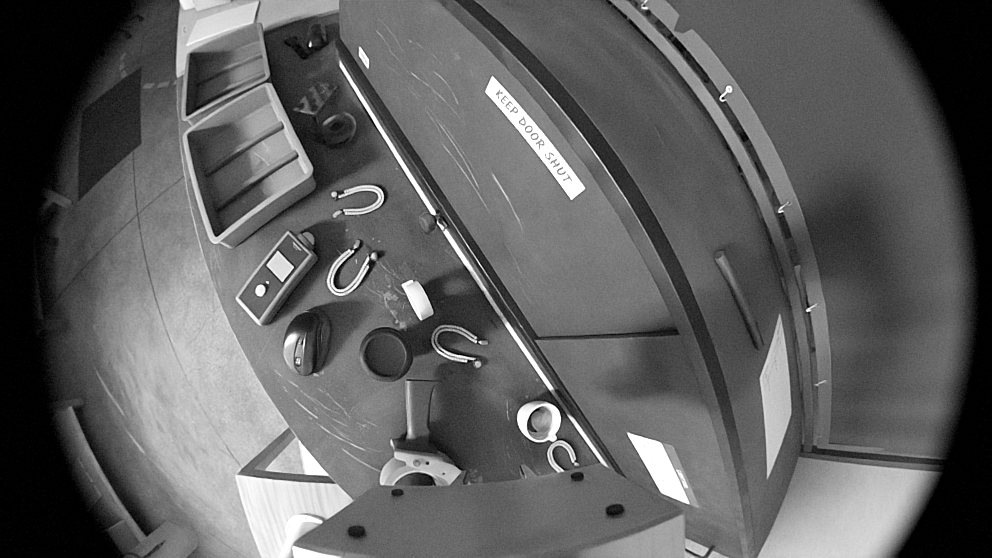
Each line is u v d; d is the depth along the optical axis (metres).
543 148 0.209
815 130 0.167
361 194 0.412
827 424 0.274
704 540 0.318
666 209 0.182
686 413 0.223
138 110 0.531
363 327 0.384
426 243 0.443
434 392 0.408
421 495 0.100
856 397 0.215
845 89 0.108
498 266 0.397
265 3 0.340
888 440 0.149
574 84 0.171
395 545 0.055
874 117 0.094
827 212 0.201
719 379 0.182
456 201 0.385
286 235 0.330
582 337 0.314
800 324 0.290
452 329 0.431
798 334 0.298
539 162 0.223
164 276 0.661
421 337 0.416
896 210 0.111
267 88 0.312
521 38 0.162
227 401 0.736
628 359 0.259
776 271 0.304
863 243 0.166
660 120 0.214
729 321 0.200
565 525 0.064
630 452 0.370
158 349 0.603
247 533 0.603
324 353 0.349
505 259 0.369
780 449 0.261
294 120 0.373
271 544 0.318
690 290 0.177
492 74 0.195
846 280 0.203
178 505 0.466
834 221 0.196
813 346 0.563
